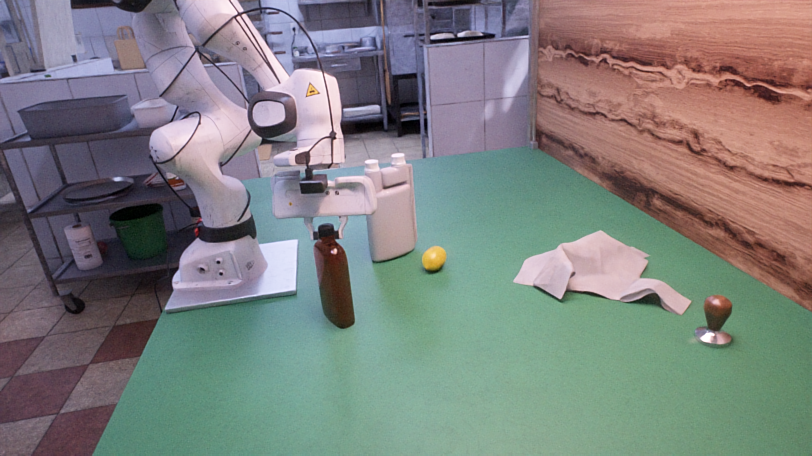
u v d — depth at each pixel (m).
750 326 0.973
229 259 1.220
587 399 0.830
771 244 1.071
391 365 0.941
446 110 3.142
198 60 1.153
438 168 2.017
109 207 2.476
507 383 0.876
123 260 2.745
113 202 2.531
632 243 1.316
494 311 1.078
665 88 1.329
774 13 0.995
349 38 6.043
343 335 1.038
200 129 1.112
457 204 1.651
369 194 0.982
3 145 2.296
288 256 1.359
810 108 0.948
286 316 1.118
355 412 0.840
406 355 0.965
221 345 1.037
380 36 5.880
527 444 0.756
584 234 1.383
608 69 1.575
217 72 2.850
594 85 1.666
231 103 1.185
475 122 3.201
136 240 2.684
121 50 5.331
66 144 2.860
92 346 2.389
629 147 1.520
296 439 0.797
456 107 3.146
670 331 0.975
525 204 1.609
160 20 1.105
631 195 1.543
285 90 0.968
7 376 2.232
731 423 0.767
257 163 3.070
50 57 3.516
